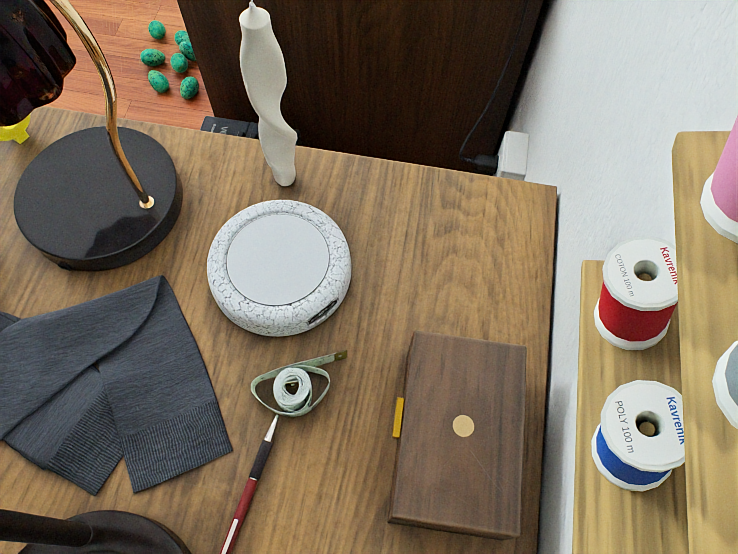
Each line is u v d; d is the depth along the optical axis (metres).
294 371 0.502
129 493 0.475
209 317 0.539
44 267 0.558
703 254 0.168
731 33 0.297
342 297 0.539
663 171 0.353
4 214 0.582
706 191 0.173
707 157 0.181
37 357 0.511
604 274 0.218
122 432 0.490
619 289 0.213
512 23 0.885
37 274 0.555
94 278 0.554
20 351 0.515
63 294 0.547
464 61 0.966
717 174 0.162
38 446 0.479
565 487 0.435
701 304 0.162
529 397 0.513
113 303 0.533
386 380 0.517
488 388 0.455
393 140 1.175
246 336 0.532
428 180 0.606
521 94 1.015
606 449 0.203
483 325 0.540
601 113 0.506
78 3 1.737
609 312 0.230
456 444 0.437
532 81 0.917
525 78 0.999
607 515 0.219
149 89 1.605
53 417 0.491
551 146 0.691
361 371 0.520
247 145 0.621
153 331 0.530
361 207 0.591
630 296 0.211
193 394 0.507
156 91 1.602
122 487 0.477
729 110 0.286
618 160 0.440
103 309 0.530
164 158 0.582
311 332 0.535
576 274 0.500
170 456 0.485
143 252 0.559
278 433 0.497
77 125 0.629
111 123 0.446
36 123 0.629
